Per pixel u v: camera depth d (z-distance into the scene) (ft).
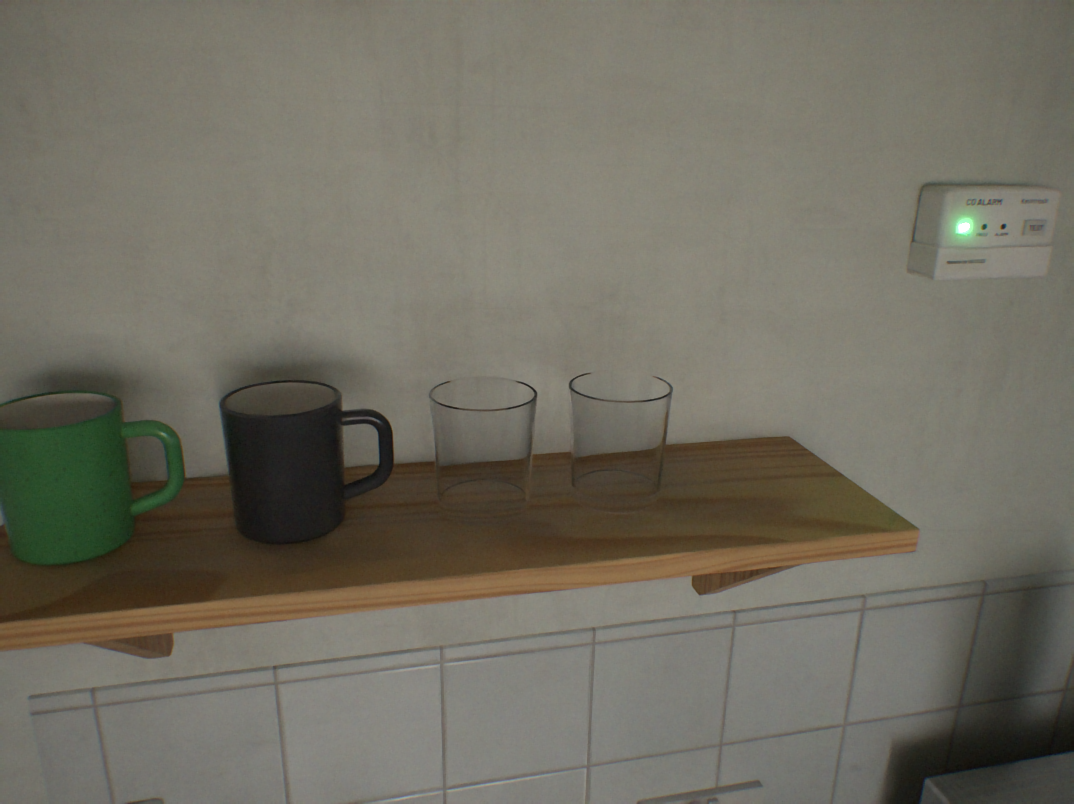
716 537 2.012
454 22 2.068
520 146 2.200
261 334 2.199
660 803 2.993
